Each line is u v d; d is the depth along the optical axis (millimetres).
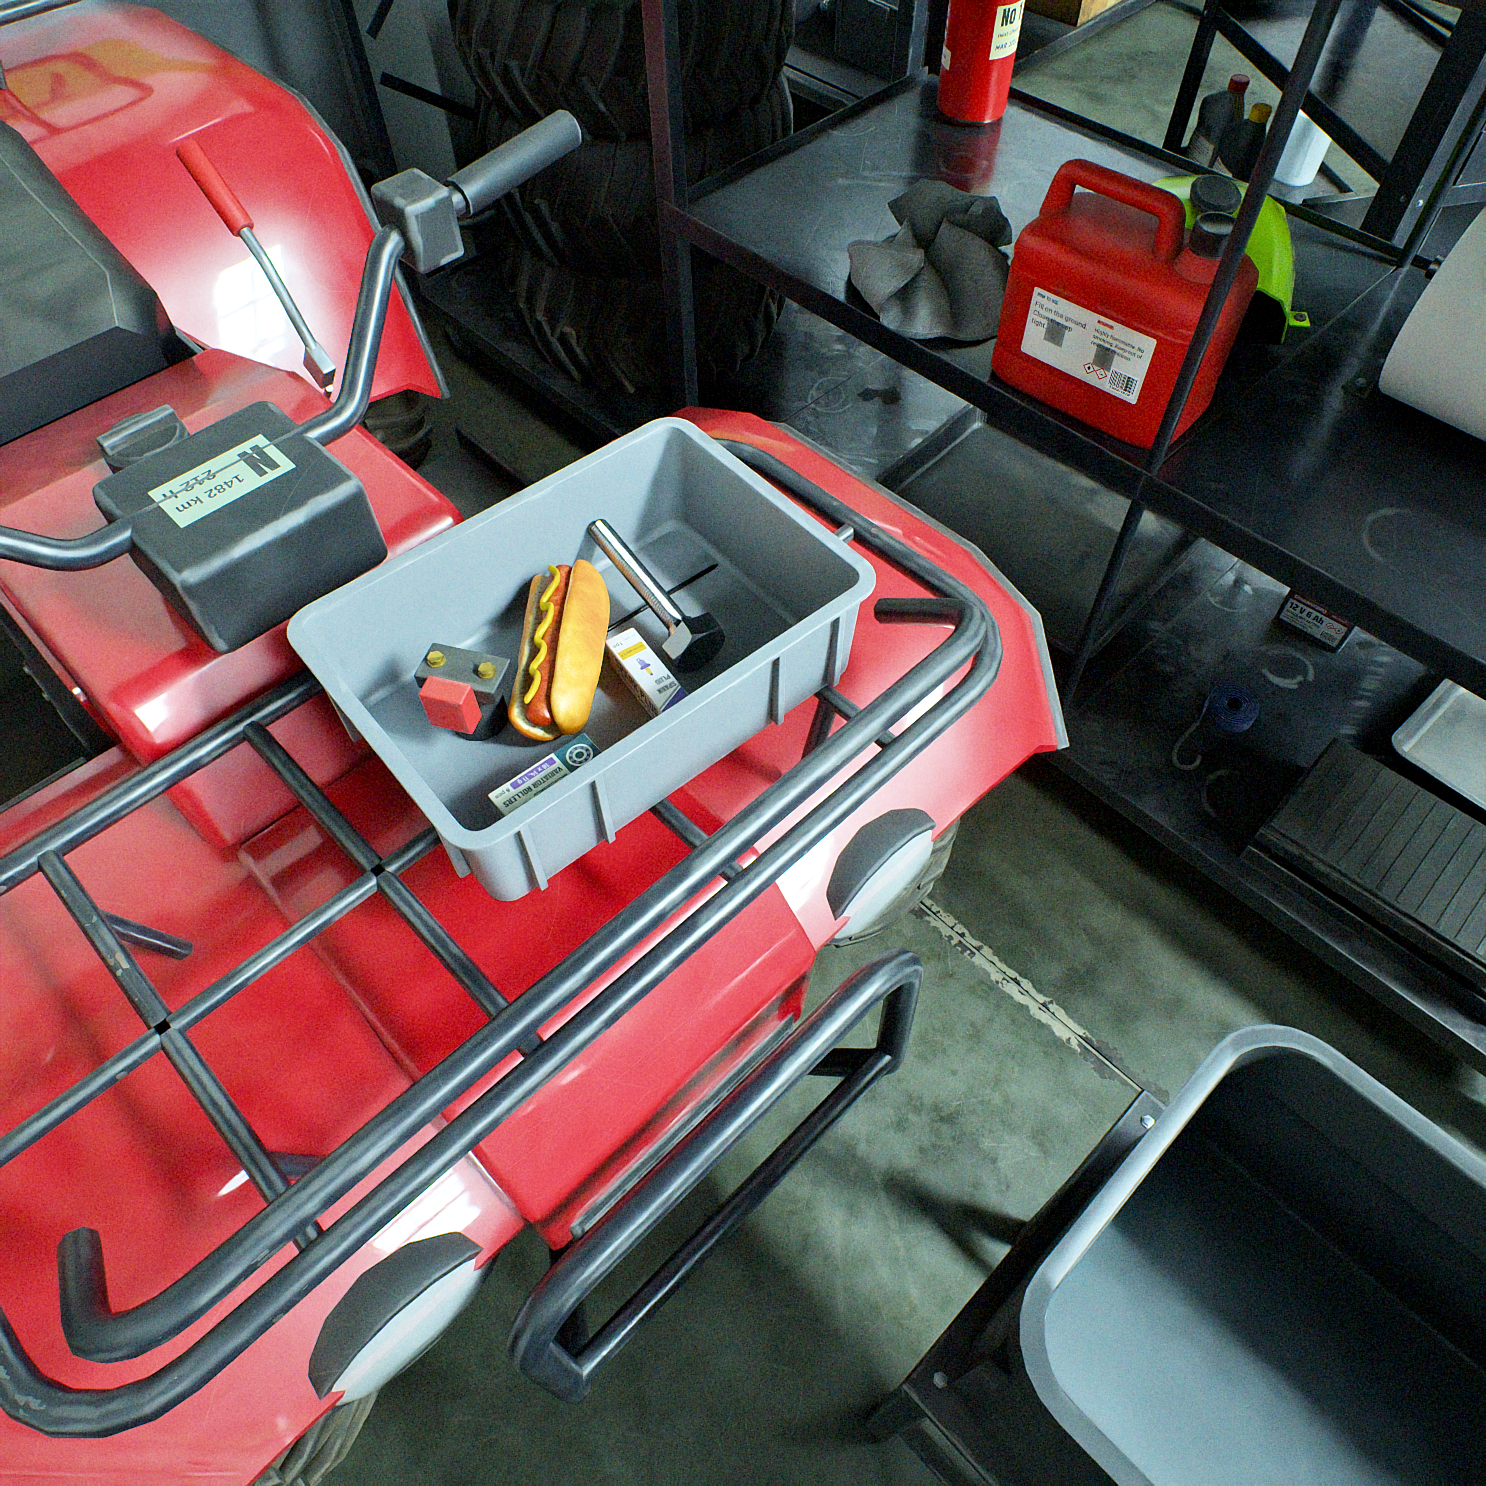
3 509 915
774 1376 1328
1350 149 2031
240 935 817
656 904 632
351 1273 735
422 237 827
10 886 740
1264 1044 753
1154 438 1213
